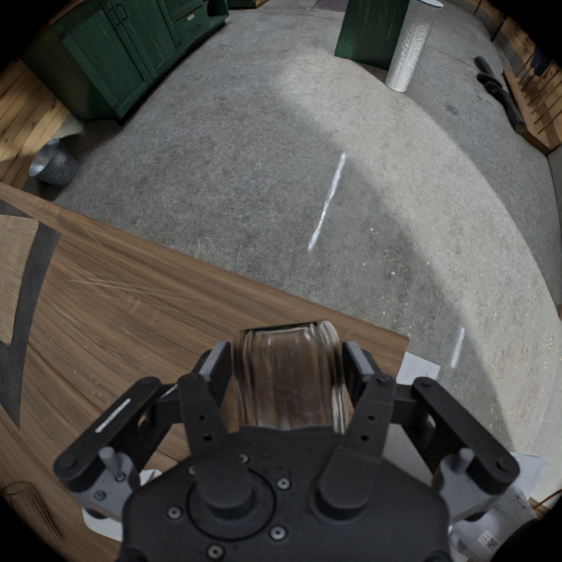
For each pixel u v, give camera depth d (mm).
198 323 175
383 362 163
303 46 1253
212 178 1048
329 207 988
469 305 876
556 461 623
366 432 58
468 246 924
